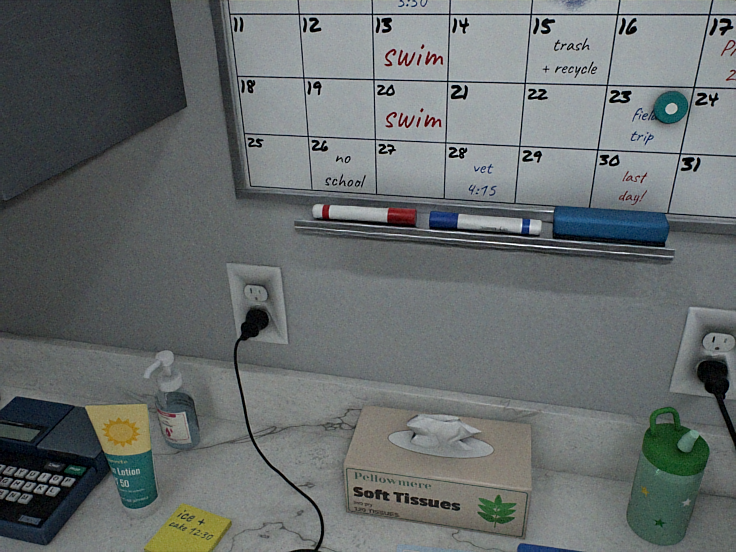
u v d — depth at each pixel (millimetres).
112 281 953
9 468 873
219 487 883
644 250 652
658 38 619
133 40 670
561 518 822
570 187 708
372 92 712
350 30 686
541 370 845
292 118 749
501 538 798
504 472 779
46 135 563
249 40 718
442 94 694
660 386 813
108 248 925
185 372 975
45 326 1033
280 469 909
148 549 788
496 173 721
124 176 860
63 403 971
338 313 881
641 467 761
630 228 658
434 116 708
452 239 698
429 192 751
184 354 987
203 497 869
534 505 841
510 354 845
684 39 615
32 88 543
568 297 786
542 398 865
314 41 701
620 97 652
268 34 709
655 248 648
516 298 804
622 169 685
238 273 883
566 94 664
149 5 691
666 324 771
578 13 626
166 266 915
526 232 696
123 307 972
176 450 948
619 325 787
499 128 697
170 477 902
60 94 575
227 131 773
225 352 965
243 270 878
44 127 560
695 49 616
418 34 671
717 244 712
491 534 802
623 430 832
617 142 674
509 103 682
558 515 826
